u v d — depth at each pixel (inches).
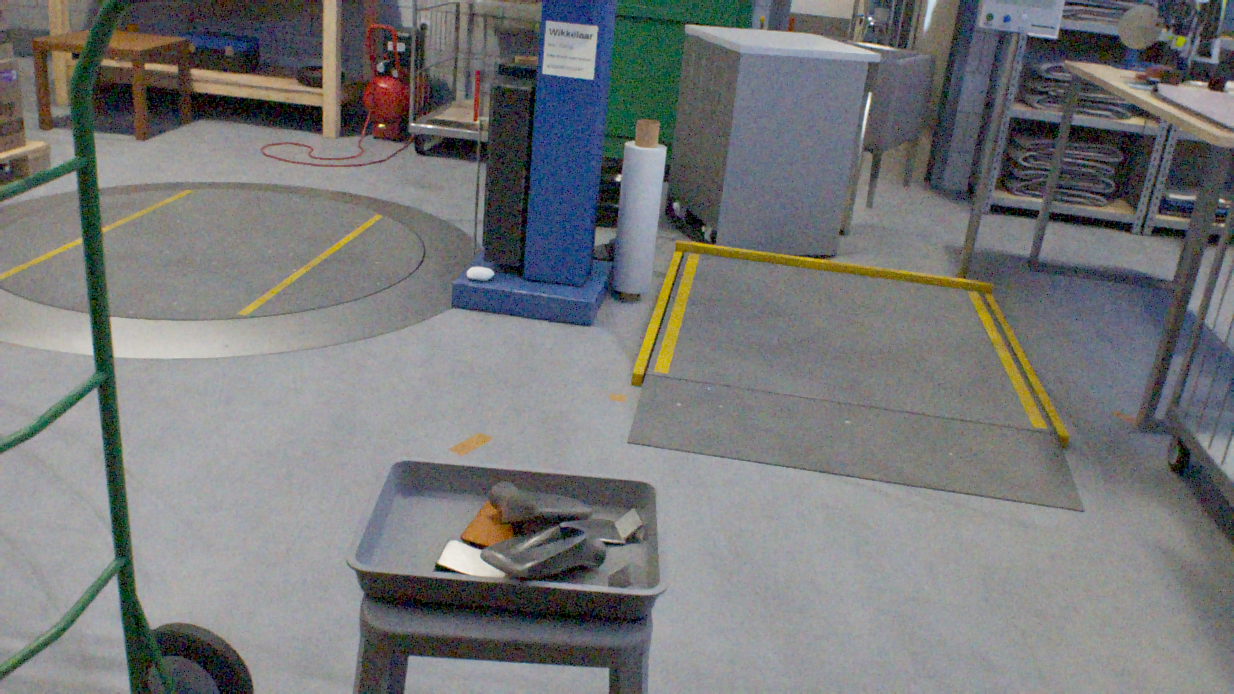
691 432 111.42
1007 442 114.37
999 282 173.93
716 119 166.68
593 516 46.06
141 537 85.52
